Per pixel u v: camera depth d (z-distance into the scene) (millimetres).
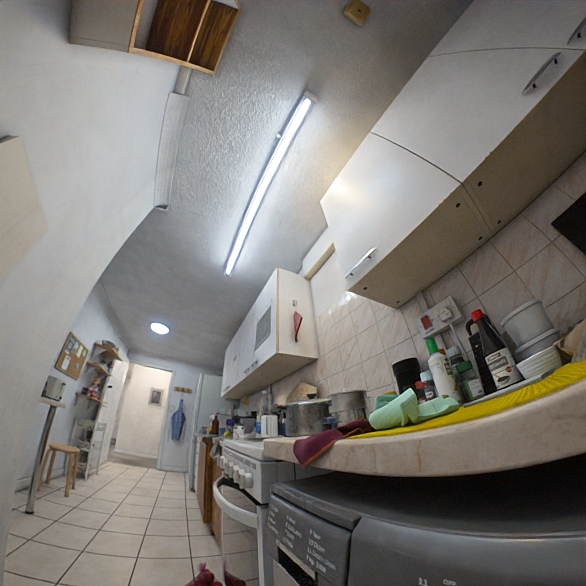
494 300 474
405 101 593
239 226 1497
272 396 1751
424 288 727
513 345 392
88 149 394
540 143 237
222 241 1601
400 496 145
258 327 1610
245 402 2140
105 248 744
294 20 480
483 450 84
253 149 1041
